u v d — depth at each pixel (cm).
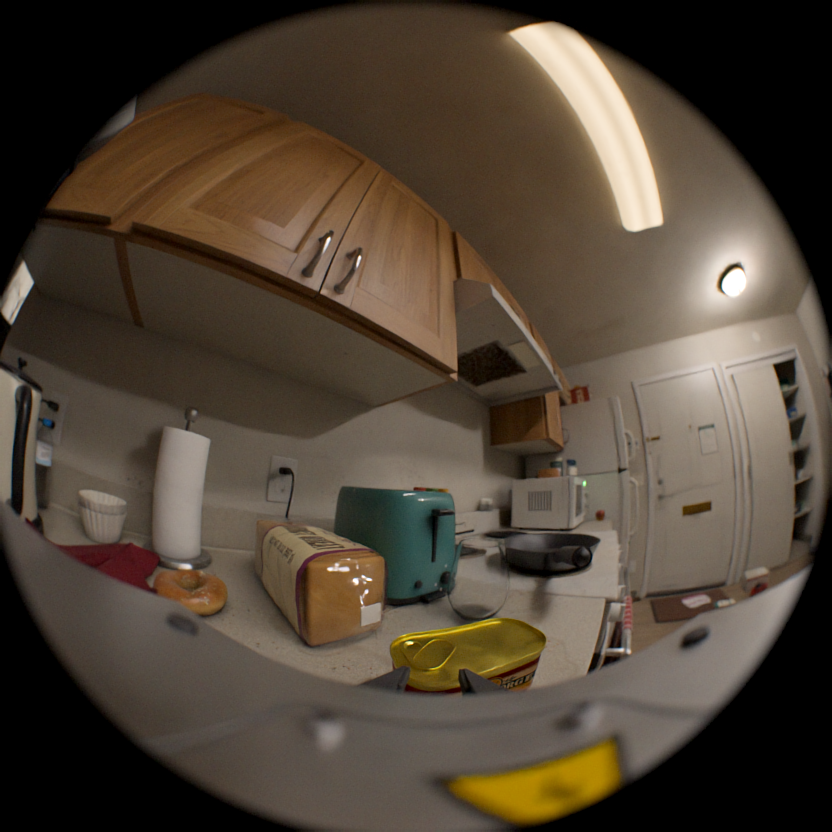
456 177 75.4
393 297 45.5
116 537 17.7
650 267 87.5
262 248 26.4
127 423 29.0
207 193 18.7
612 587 26.4
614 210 65.3
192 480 30.2
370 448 76.0
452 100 35.4
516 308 114.6
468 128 48.7
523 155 56.2
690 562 88.7
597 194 61.4
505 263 124.7
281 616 21.8
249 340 43.2
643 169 30.9
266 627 18.3
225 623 15.9
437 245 65.6
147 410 33.2
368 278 41.8
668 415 141.5
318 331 41.7
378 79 25.4
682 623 50.4
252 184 24.0
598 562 41.2
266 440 53.9
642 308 123.8
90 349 20.5
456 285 68.9
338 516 46.5
